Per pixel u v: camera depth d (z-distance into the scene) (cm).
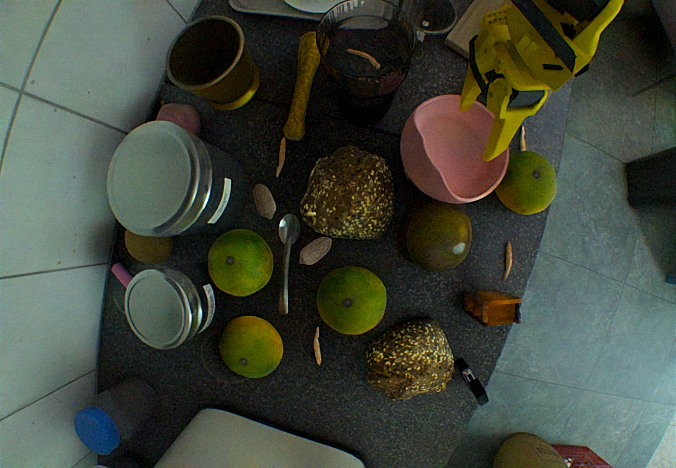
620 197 110.7
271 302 38.8
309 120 37.9
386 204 34.7
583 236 112.8
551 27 14.2
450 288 37.2
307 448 35.5
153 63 36.0
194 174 25.7
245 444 32.7
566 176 112.8
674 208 85.5
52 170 26.5
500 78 19.5
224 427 34.6
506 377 116.8
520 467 96.5
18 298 25.2
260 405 39.4
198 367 39.9
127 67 31.8
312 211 35.6
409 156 30.4
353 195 33.5
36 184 24.9
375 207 34.0
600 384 113.3
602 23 12.1
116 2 25.5
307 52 34.5
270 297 38.8
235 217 37.8
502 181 32.4
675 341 109.2
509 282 36.7
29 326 27.2
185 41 30.6
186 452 28.4
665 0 71.9
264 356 33.2
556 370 115.0
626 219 110.7
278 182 38.4
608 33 107.9
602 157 111.0
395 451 38.3
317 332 38.2
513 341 116.3
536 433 116.2
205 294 33.3
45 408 30.4
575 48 14.4
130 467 37.8
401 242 37.5
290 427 39.2
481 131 34.0
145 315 29.6
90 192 33.3
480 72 21.2
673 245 108.5
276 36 37.9
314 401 38.9
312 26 37.5
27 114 21.2
